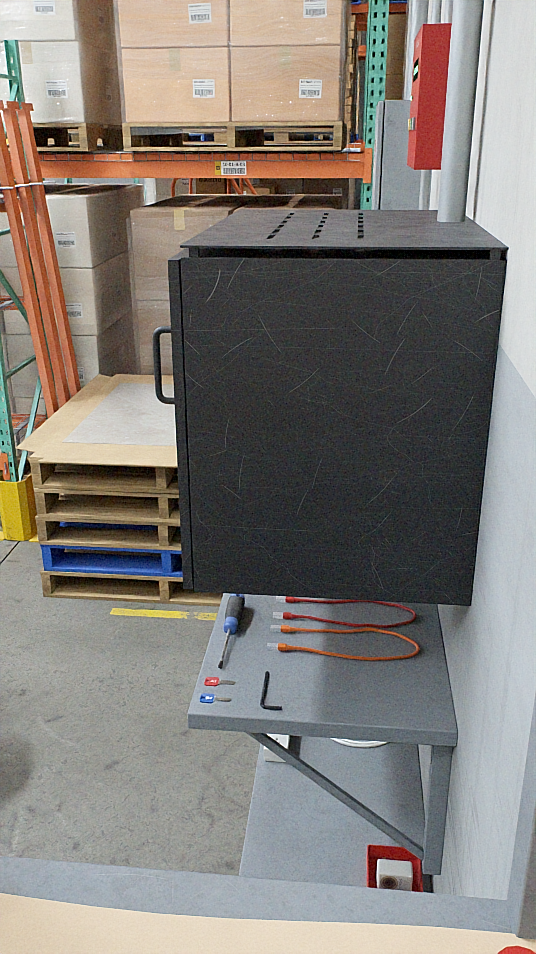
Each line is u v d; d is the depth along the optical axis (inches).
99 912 22.84
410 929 22.31
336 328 41.69
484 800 40.48
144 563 133.77
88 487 126.50
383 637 59.50
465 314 40.74
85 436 134.29
